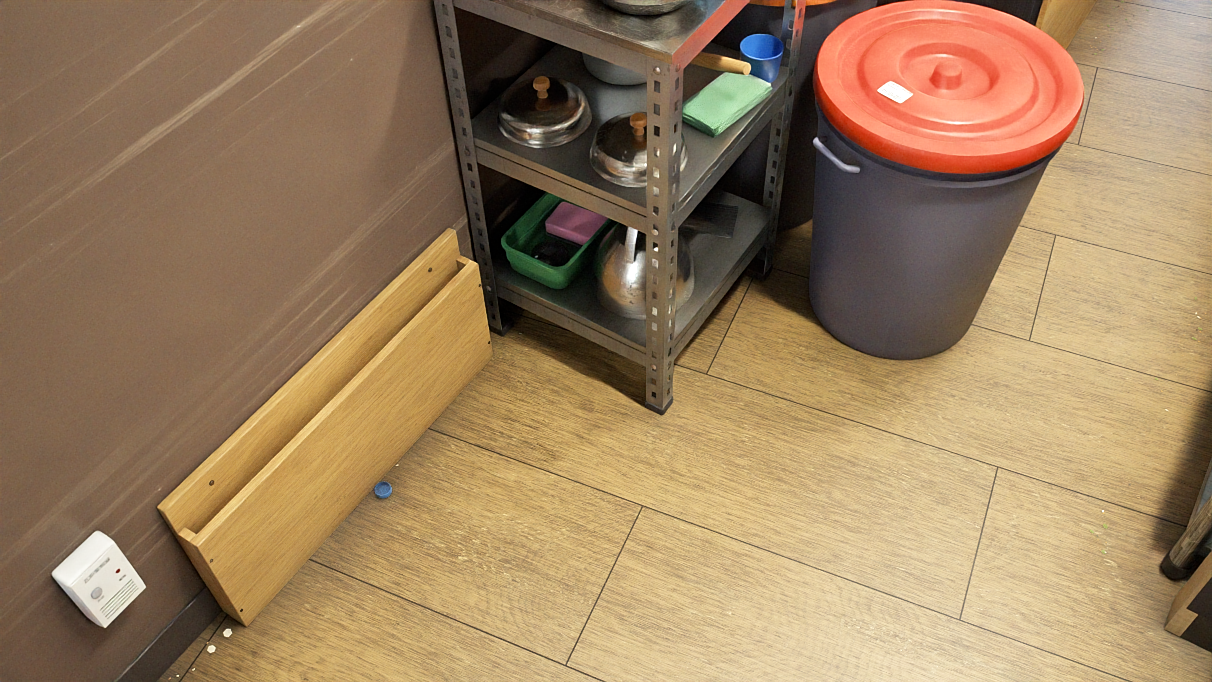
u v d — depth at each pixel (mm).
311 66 1468
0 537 1339
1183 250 2268
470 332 2017
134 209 1310
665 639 1743
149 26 1223
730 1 1514
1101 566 1803
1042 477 1919
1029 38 1843
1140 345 2106
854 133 1718
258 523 1688
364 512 1914
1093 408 2012
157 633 1683
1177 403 2014
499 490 1936
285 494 1718
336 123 1557
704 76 1880
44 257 1229
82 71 1174
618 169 1689
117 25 1188
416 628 1768
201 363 1520
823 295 2095
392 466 1972
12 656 1439
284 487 1708
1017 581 1790
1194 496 1884
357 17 1505
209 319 1498
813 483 1925
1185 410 2003
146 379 1442
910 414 2016
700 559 1834
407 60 1636
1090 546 1828
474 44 1765
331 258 1673
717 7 1485
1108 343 2112
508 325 2166
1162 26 2785
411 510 1914
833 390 2058
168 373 1473
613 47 1482
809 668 1704
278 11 1378
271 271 1567
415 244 1854
